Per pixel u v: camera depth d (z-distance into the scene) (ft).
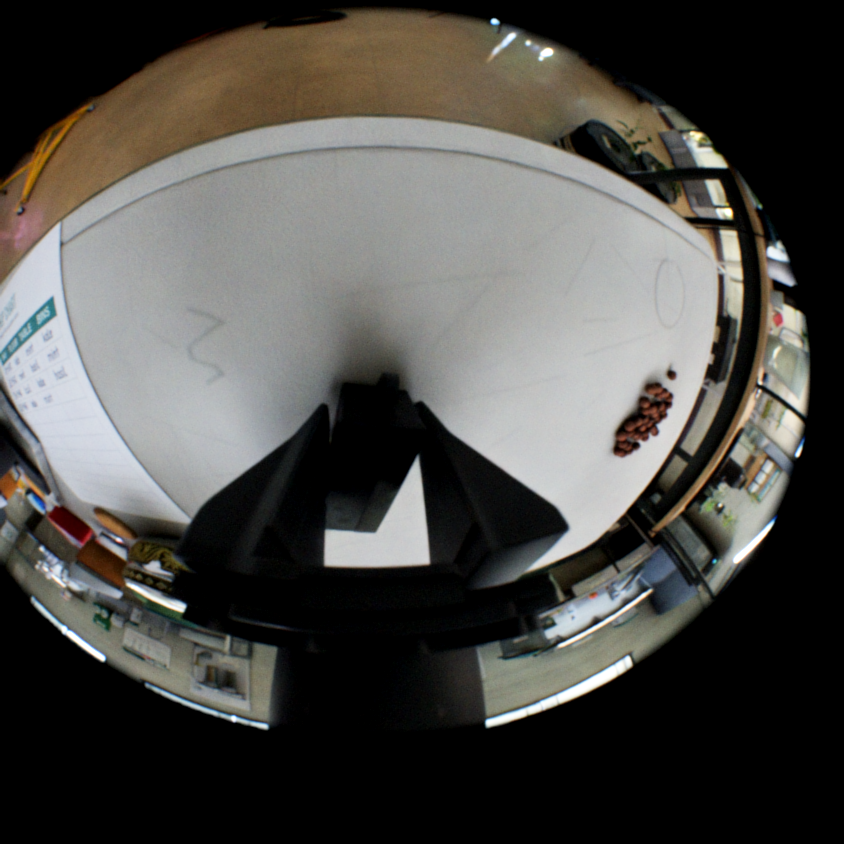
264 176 0.243
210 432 0.395
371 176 0.257
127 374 0.338
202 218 0.258
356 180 0.259
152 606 0.426
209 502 0.170
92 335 0.300
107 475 0.435
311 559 0.226
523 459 0.477
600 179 0.241
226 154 0.216
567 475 0.533
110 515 0.529
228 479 0.444
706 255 0.287
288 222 0.277
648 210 0.257
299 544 0.203
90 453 0.403
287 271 0.305
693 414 4.269
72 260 0.232
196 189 0.235
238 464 0.427
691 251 0.286
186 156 0.202
